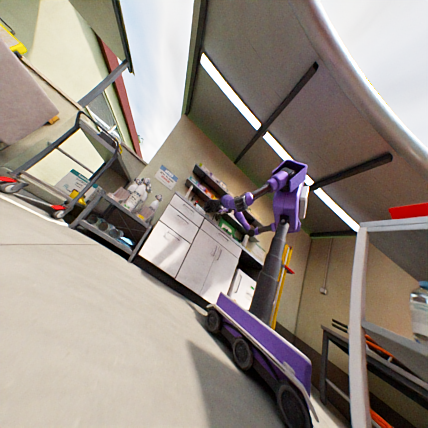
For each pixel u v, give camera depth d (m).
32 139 1.765
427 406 1.662
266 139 2.129
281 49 1.495
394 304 2.059
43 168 3.267
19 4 2.239
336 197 2.353
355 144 1.758
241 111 2.022
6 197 1.123
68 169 3.744
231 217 2.341
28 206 1.185
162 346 0.549
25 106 1.038
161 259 1.450
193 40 1.817
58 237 0.913
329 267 2.781
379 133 1.577
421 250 0.592
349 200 2.295
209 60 1.842
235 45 1.639
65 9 2.559
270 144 2.156
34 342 0.335
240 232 2.630
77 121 1.363
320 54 1.370
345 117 1.628
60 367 0.317
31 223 0.900
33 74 1.875
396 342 0.464
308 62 1.473
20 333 0.340
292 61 1.512
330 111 1.640
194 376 0.524
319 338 2.439
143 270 1.429
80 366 0.335
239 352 0.874
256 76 1.721
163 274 1.499
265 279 1.138
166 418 0.350
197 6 1.616
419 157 1.604
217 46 1.726
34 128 1.140
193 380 0.504
